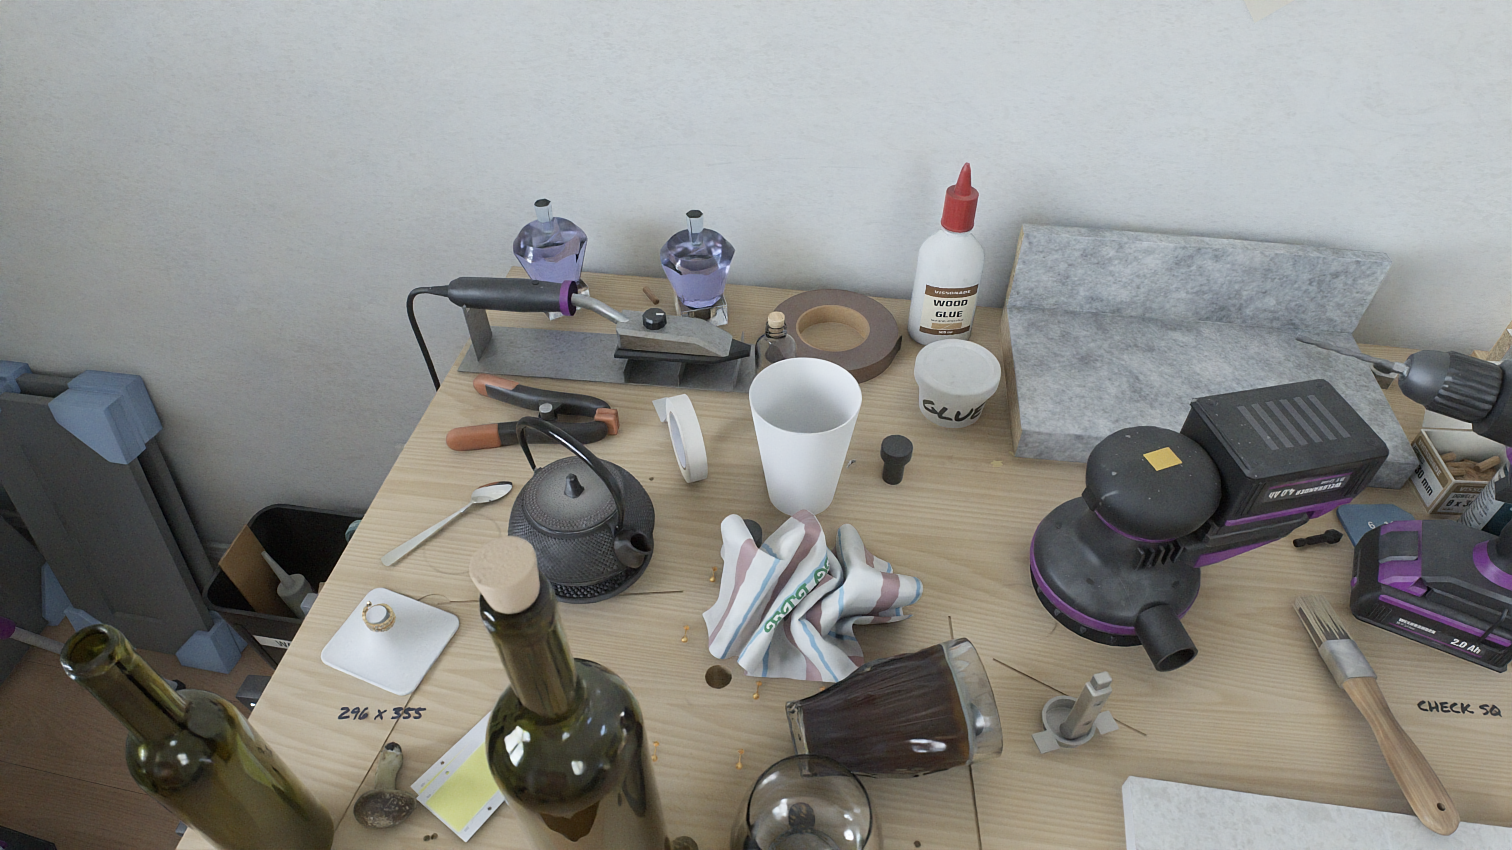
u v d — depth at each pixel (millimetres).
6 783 1448
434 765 613
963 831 581
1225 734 626
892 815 589
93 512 1429
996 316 972
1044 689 654
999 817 587
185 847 571
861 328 945
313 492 1478
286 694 652
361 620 694
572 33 856
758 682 656
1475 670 657
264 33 900
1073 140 855
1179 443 630
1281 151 828
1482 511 700
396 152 981
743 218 976
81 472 1377
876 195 931
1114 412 809
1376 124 794
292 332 1212
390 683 656
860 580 654
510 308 867
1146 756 616
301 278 1138
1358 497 783
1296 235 886
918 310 910
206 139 1005
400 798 573
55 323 1277
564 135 936
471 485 801
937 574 729
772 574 639
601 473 622
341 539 1463
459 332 1163
